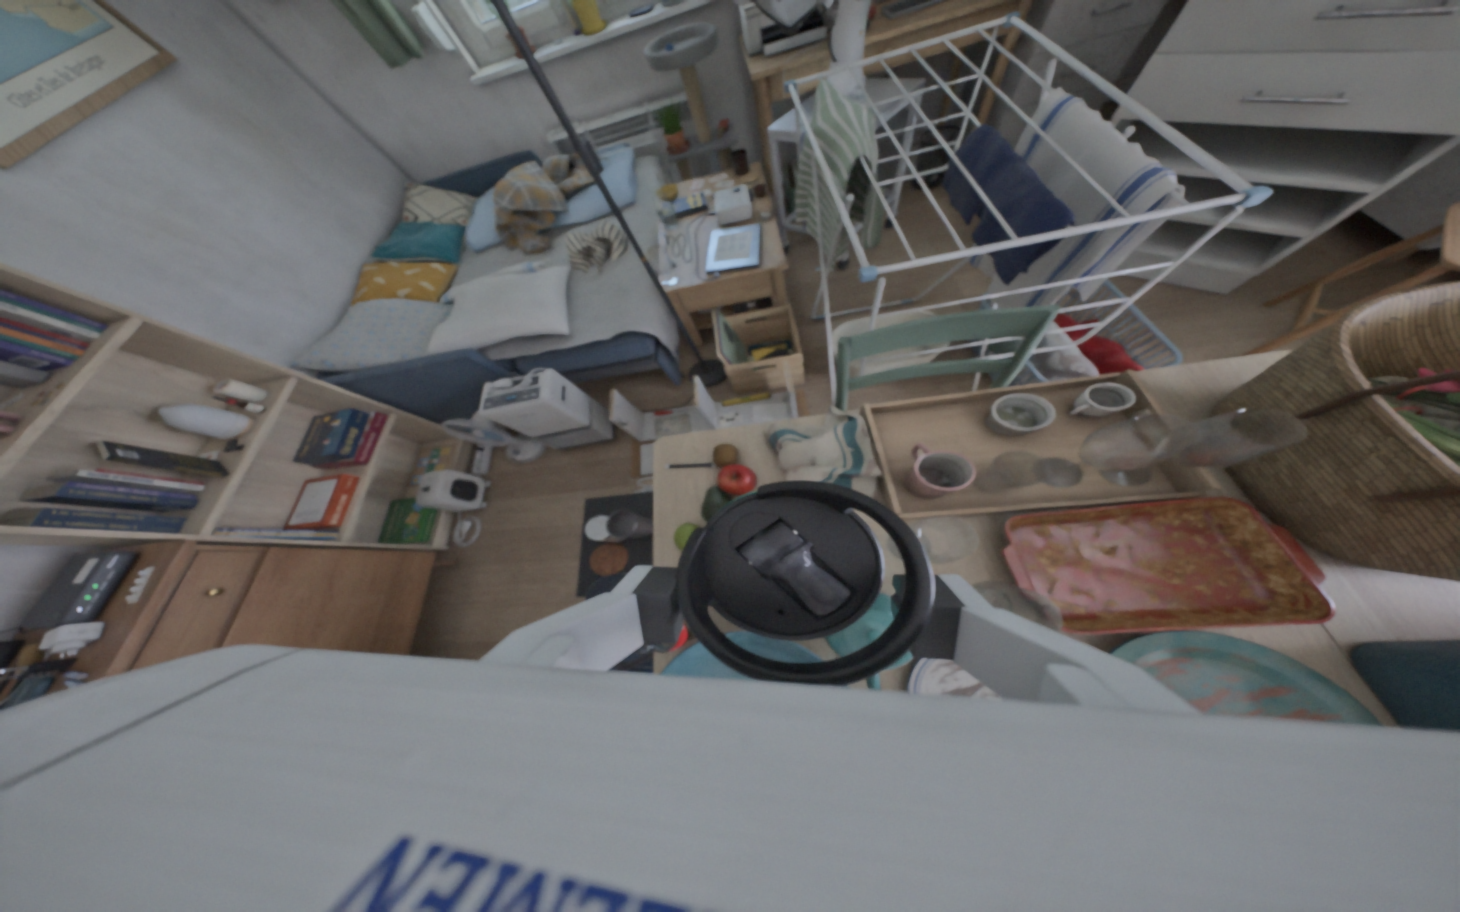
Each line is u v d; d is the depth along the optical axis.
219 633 0.911
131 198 1.154
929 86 1.886
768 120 1.623
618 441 1.701
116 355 1.057
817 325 1.747
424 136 1.954
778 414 1.554
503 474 1.764
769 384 1.606
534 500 1.658
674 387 1.771
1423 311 0.418
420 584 1.374
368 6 1.419
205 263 1.282
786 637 0.093
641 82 1.798
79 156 1.077
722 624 0.589
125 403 1.056
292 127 1.618
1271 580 0.454
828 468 0.597
